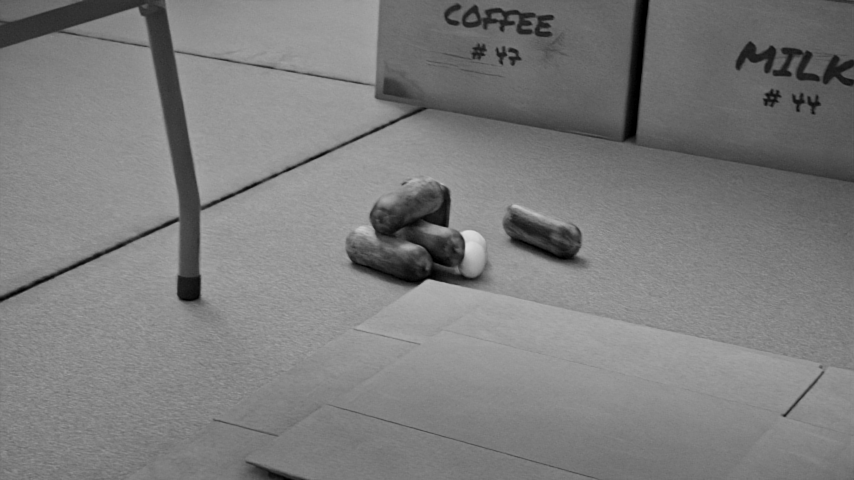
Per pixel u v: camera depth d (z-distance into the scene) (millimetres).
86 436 1906
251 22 3992
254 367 2110
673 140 3132
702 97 3088
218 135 3078
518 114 3255
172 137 2213
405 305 2113
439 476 1642
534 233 2557
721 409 1823
